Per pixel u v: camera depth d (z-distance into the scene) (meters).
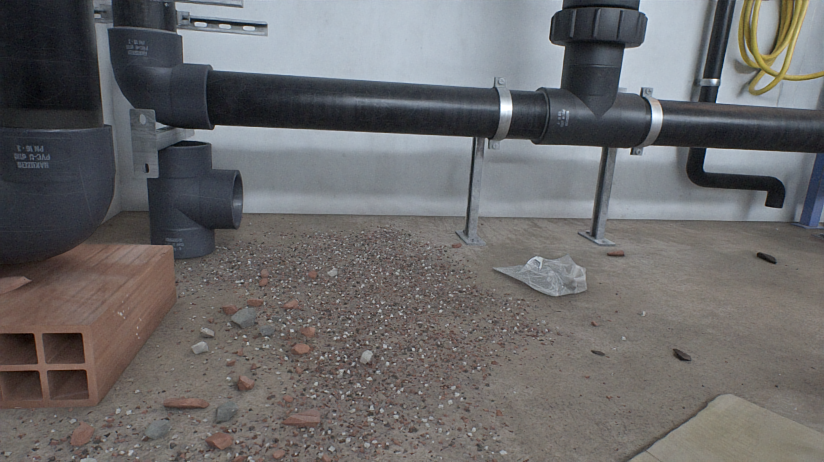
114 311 0.628
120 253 0.798
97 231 1.245
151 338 0.751
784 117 1.270
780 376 0.754
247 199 1.504
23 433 0.536
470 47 1.508
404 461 0.532
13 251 0.646
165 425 0.545
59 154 0.622
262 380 0.660
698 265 1.270
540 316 0.912
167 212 1.061
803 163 1.816
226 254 1.135
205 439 0.547
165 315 0.822
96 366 0.583
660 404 0.663
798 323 0.951
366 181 1.554
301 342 0.766
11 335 0.586
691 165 1.657
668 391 0.695
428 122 1.112
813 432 0.613
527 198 1.662
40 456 0.508
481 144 1.301
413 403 0.633
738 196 1.803
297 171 1.509
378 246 1.264
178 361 0.694
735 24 1.638
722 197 1.792
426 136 1.551
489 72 1.537
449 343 0.789
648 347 0.819
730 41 1.650
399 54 1.477
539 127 1.159
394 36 1.462
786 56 1.543
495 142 1.195
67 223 0.652
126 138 1.405
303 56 1.433
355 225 1.446
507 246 1.332
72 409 0.579
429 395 0.649
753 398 0.691
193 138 1.435
